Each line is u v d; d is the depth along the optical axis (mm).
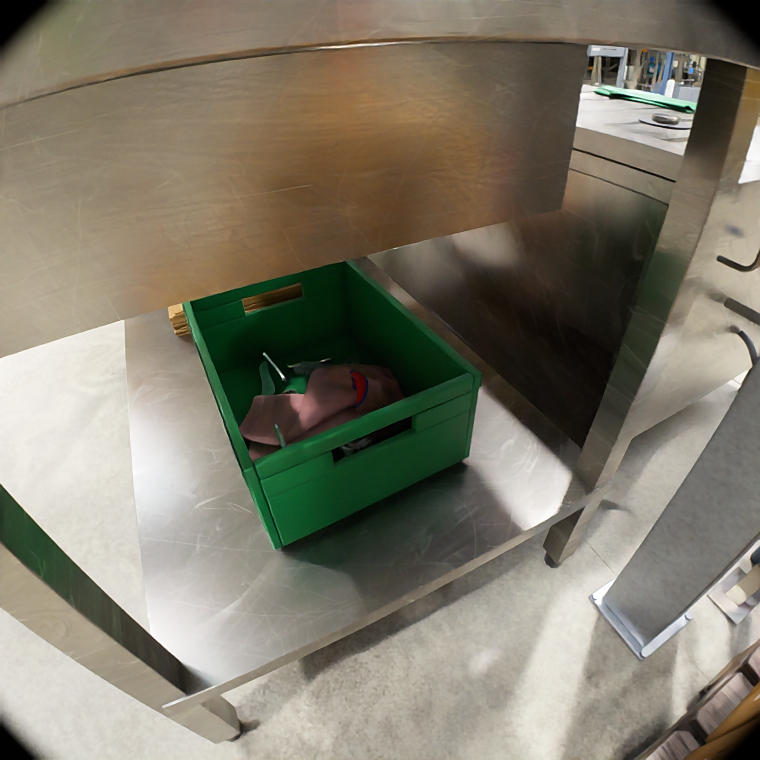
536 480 619
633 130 699
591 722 582
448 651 676
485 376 794
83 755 551
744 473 424
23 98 108
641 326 450
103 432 1074
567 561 780
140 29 112
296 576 526
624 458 950
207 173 226
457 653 673
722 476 450
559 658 656
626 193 580
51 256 213
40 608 263
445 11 146
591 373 754
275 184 246
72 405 1157
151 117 199
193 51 122
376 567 532
